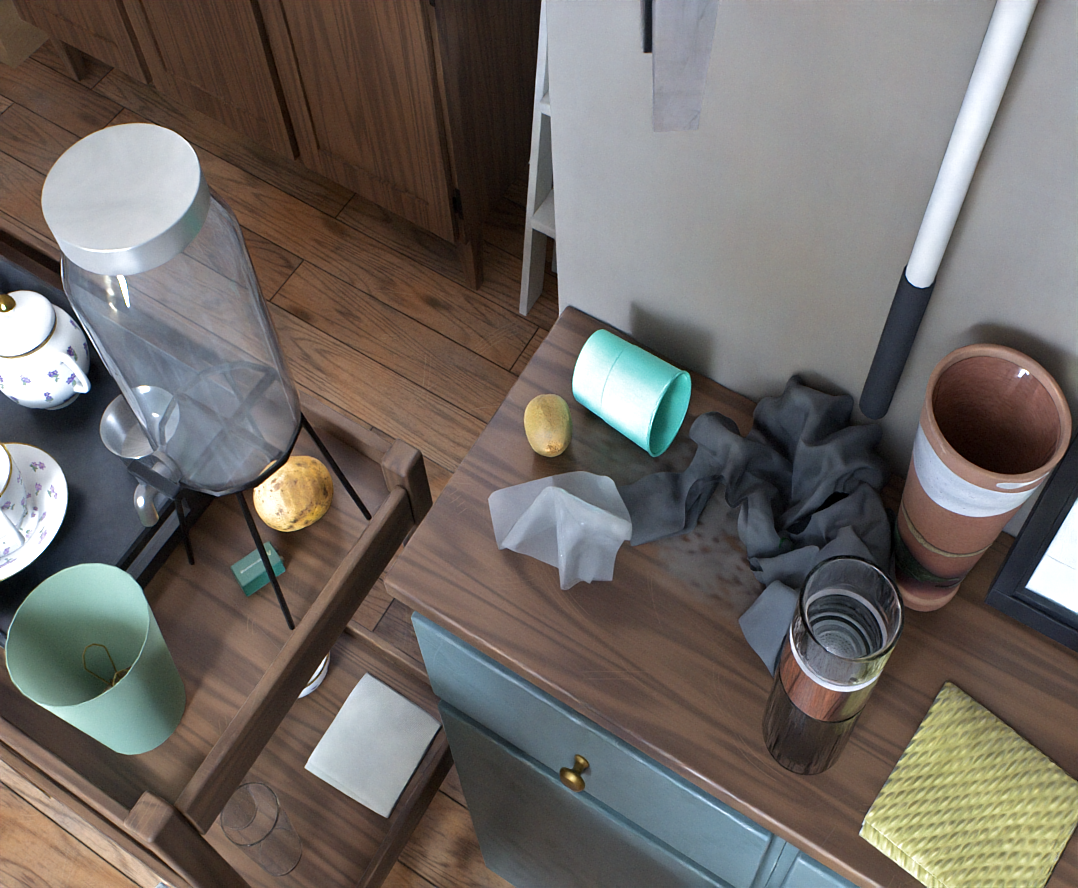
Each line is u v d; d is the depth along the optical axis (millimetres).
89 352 1052
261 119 2004
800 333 881
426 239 2167
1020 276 728
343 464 1009
